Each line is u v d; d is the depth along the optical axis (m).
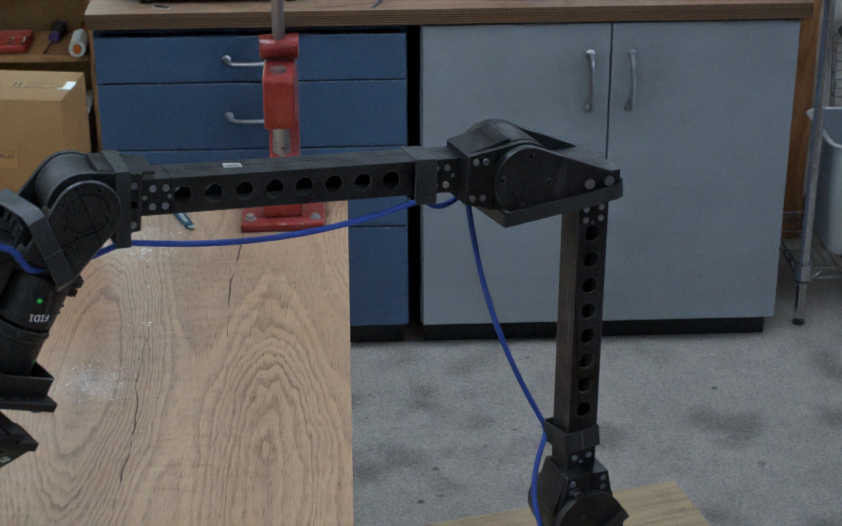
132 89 3.847
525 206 1.538
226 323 2.355
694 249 4.076
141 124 3.883
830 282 4.504
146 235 2.626
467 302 4.108
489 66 3.862
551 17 3.810
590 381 1.698
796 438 3.783
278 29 2.620
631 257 4.077
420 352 4.157
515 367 1.696
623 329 4.225
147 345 2.297
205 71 3.837
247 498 1.955
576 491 1.699
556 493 1.712
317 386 2.192
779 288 4.473
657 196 4.014
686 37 3.854
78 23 4.458
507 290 4.099
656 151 3.966
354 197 1.494
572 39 3.844
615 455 3.721
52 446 2.060
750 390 3.980
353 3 3.829
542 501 1.733
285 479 1.991
